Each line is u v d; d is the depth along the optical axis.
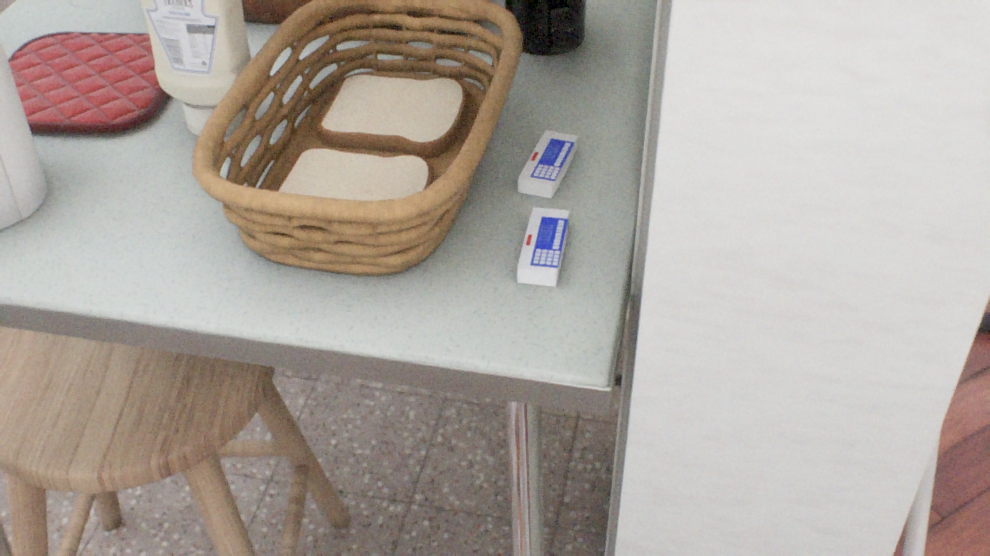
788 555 0.618
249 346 0.657
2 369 1.060
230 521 1.062
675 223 0.490
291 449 1.307
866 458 0.558
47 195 0.760
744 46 0.430
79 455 0.975
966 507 1.484
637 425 0.576
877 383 0.525
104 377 1.054
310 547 1.443
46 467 0.965
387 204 0.630
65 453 0.977
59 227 0.732
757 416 0.555
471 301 0.671
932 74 0.421
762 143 0.455
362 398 1.649
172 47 0.772
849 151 0.449
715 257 0.497
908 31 0.412
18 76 0.866
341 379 1.680
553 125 0.824
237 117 0.818
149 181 0.772
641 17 0.957
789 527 0.603
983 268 0.472
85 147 0.806
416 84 0.832
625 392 0.749
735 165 0.465
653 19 0.954
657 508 0.615
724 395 0.550
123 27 0.951
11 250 0.713
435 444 1.579
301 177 0.739
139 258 0.706
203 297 0.676
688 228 0.490
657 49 0.583
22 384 1.045
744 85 0.440
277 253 0.692
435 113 0.800
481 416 1.620
